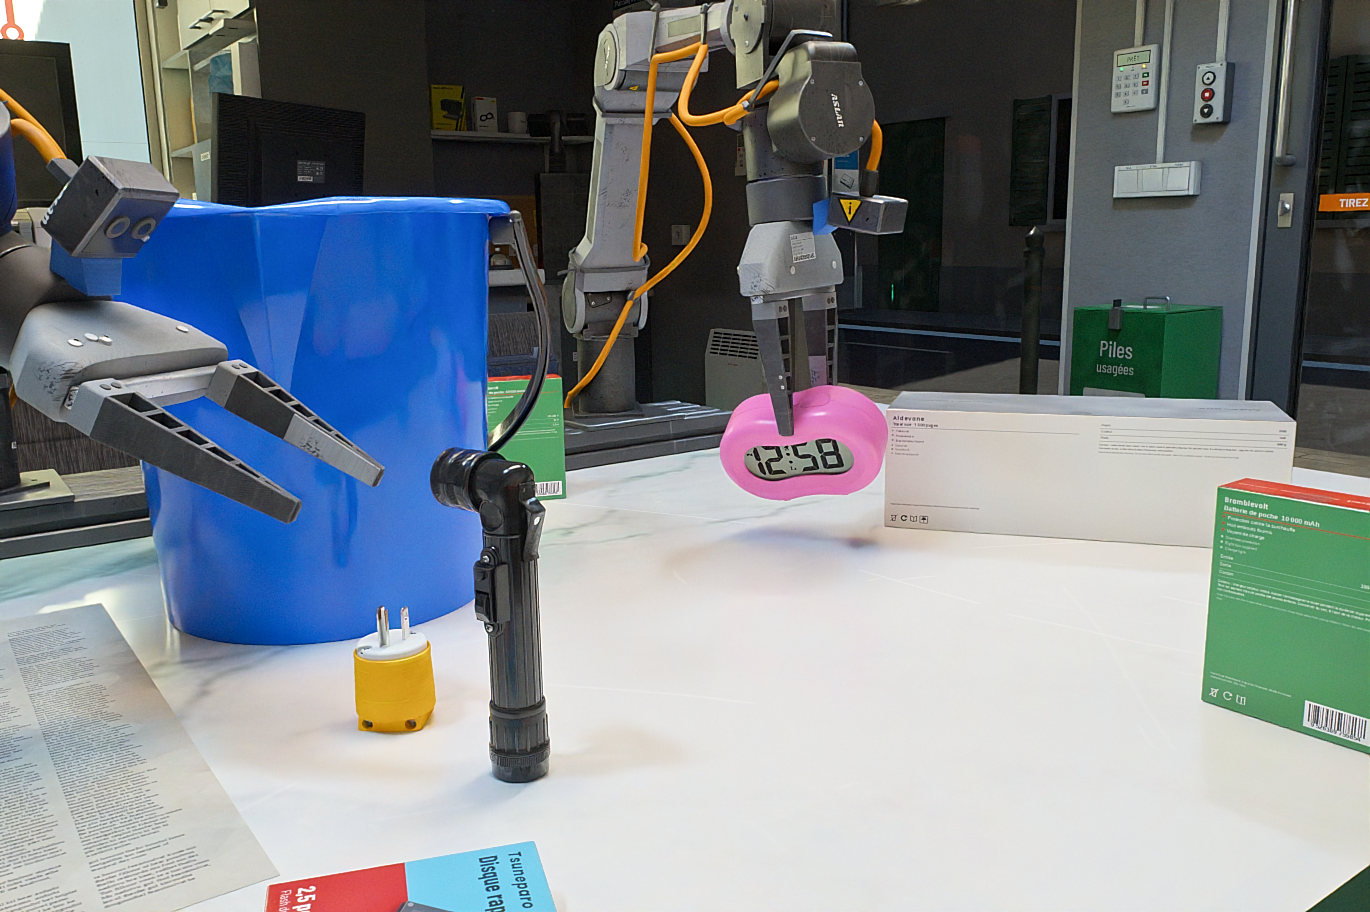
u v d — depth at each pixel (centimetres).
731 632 69.3
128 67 419.0
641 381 488.3
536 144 510.1
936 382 801.6
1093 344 277.6
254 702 60.1
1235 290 277.6
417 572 70.9
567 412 126.8
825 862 43.9
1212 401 91.9
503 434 85.9
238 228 61.1
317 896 38.4
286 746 54.8
